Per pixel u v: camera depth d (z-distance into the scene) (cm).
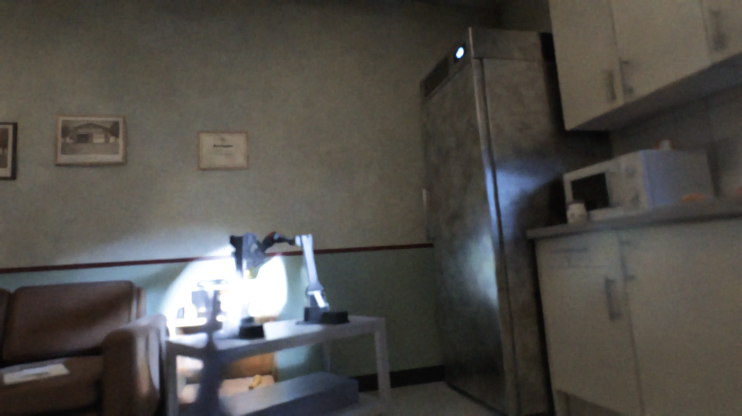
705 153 188.8
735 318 131.4
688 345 145.9
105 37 274.8
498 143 228.9
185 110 280.0
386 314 291.9
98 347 223.9
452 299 264.4
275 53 299.4
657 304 156.4
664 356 154.5
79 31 271.7
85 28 272.8
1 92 256.9
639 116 216.9
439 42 330.9
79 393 171.9
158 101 276.9
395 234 301.3
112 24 276.9
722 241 134.3
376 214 300.1
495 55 236.2
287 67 300.0
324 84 304.5
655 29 181.0
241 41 295.0
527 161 231.5
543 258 215.9
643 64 187.0
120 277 257.8
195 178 275.6
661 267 154.4
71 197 257.7
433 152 283.7
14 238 248.0
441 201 274.7
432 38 329.9
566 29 230.3
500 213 223.5
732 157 184.7
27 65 262.1
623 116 215.1
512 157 229.7
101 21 275.6
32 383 172.6
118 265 258.4
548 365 217.7
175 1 288.4
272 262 279.4
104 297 231.6
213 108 284.3
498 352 217.3
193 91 282.9
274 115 293.1
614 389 176.3
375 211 300.2
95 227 258.4
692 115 200.5
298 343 184.5
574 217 206.7
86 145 261.9
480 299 232.4
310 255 228.1
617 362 174.4
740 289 129.8
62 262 251.9
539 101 238.6
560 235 206.5
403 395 267.9
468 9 341.2
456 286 258.8
